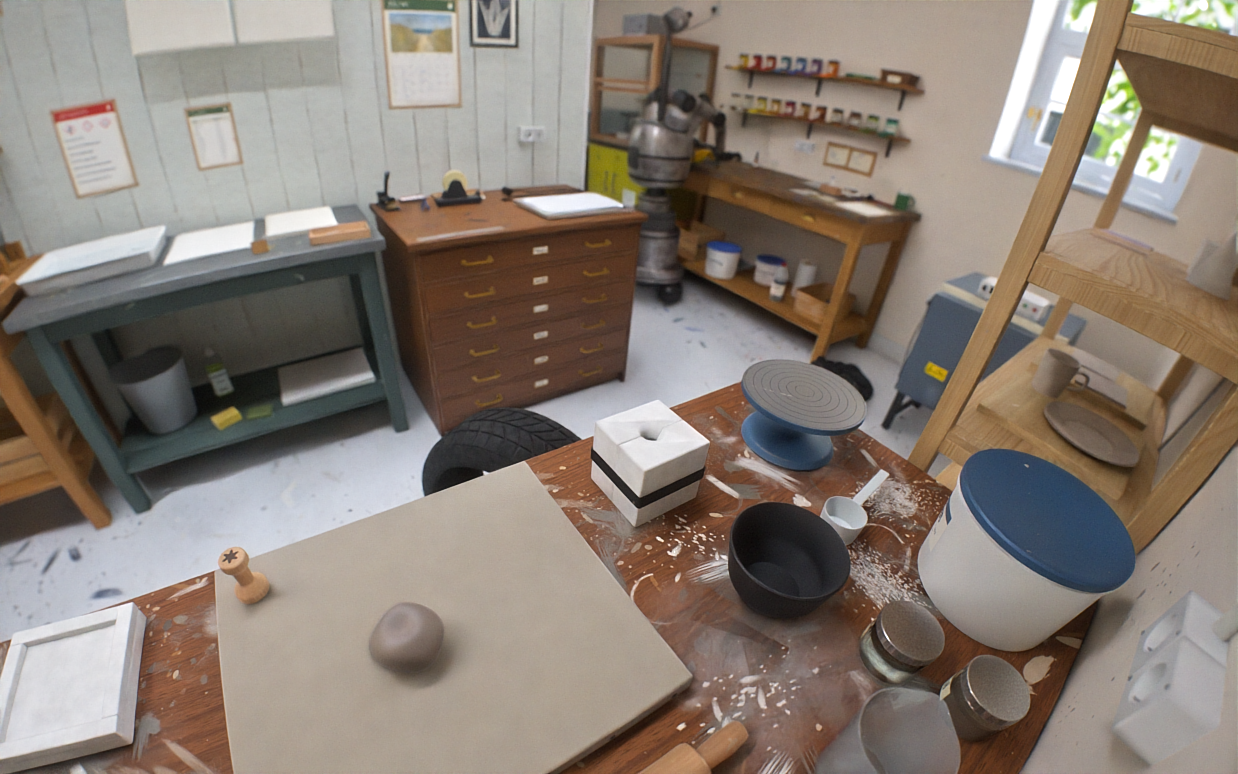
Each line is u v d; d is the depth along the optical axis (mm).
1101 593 426
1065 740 380
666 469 648
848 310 2850
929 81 2195
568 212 1849
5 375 1057
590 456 807
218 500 1635
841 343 3035
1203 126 729
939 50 2090
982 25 1872
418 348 1912
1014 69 1837
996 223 2166
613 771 427
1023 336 1563
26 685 368
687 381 2524
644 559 643
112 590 1265
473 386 1972
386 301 2262
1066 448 739
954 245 2388
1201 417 639
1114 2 402
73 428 1492
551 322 2023
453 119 1985
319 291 2055
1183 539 437
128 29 1095
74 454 1405
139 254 1264
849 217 2253
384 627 449
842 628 565
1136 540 555
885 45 2308
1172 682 221
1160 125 818
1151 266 698
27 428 1156
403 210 1864
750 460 822
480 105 2013
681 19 2398
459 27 1783
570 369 2225
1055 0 1736
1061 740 388
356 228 1617
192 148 1491
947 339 1820
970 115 2091
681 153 2763
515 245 1743
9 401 1091
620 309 2200
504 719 436
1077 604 446
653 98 2804
